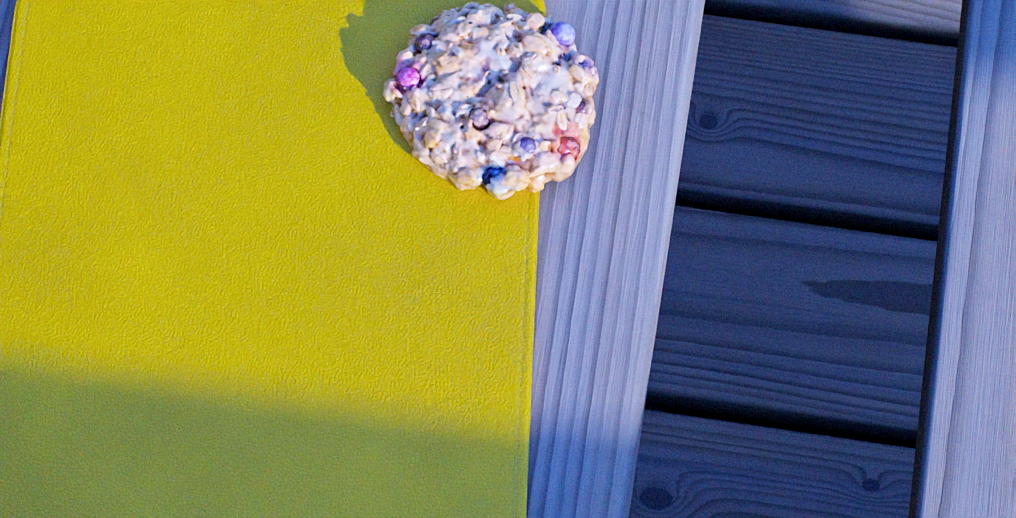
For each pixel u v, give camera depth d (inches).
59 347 33.06
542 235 33.67
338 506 32.12
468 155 33.48
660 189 33.87
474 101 33.65
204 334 33.07
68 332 33.14
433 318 33.07
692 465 62.57
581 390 32.81
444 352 32.88
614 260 33.50
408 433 32.47
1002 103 47.12
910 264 64.45
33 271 33.48
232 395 32.74
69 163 34.07
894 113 66.10
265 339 33.02
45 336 33.12
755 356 63.62
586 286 33.37
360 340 32.98
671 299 64.27
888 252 64.60
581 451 32.50
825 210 65.21
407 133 33.88
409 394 32.67
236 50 34.66
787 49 66.90
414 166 33.91
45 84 34.54
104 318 33.20
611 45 34.72
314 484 32.24
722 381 63.39
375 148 34.03
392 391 32.69
